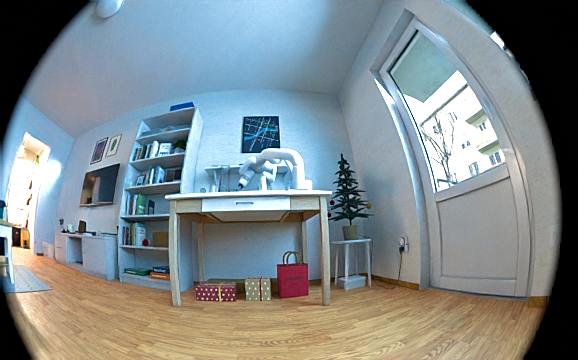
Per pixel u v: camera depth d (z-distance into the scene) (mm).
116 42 646
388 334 539
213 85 1908
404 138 1142
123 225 1426
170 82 1648
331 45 1313
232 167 1684
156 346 461
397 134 1162
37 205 936
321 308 1016
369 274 1379
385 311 781
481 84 290
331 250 1807
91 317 446
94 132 1807
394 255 1307
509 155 270
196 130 1719
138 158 1532
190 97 1998
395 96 1148
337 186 1735
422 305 698
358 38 1133
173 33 928
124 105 1712
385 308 822
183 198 1083
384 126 1315
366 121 1596
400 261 1219
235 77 1827
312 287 1600
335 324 756
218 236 1743
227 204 1114
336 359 459
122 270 1327
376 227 1608
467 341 239
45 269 633
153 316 736
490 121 339
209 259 1699
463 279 627
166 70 1424
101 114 1626
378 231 1572
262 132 1946
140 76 1340
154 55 1122
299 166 1243
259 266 1728
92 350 241
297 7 845
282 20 1019
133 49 886
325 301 1055
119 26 465
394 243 1317
